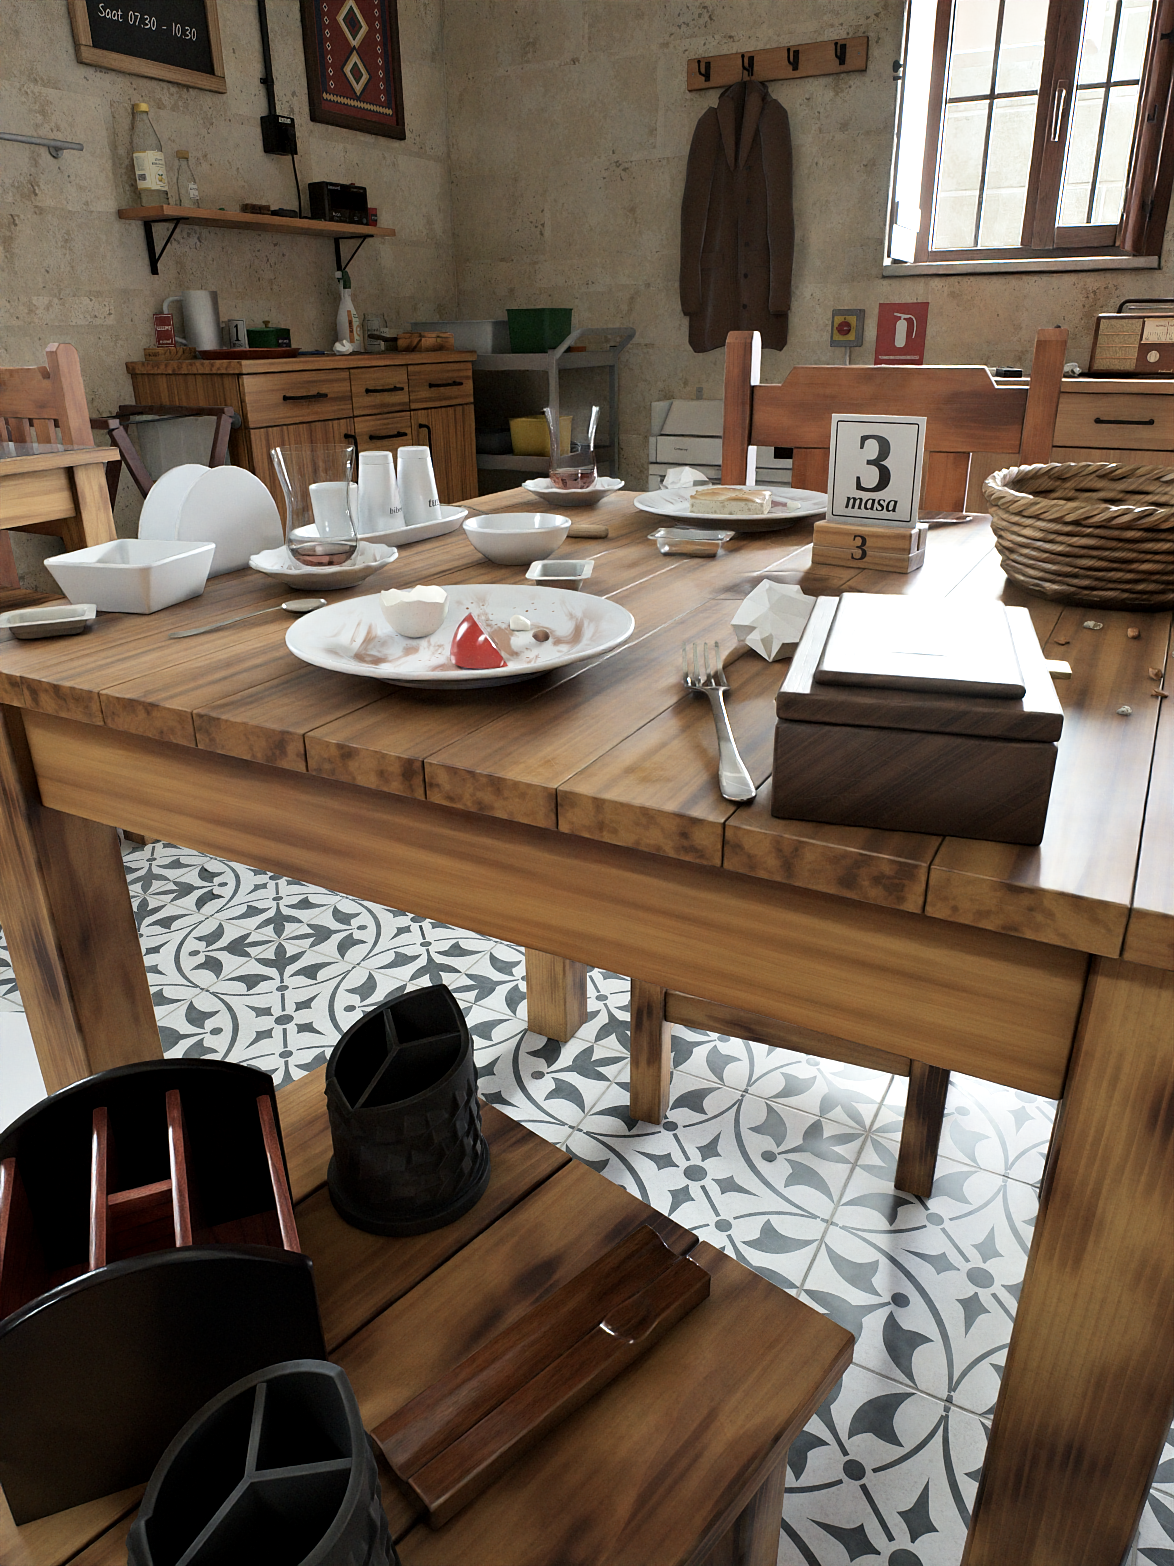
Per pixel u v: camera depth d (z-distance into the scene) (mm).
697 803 427
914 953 426
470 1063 620
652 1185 1253
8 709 668
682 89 3284
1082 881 362
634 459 3800
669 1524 462
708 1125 1346
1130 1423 441
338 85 3201
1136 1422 439
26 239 2470
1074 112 3007
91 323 2657
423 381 3201
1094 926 354
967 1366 1025
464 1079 611
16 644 666
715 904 465
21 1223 536
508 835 509
